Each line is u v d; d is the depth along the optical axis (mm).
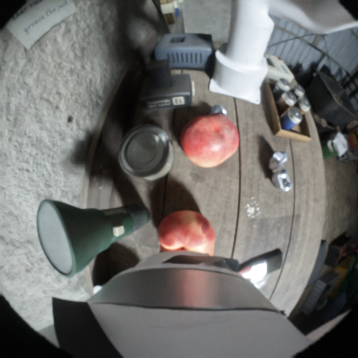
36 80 60
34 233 67
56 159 122
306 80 822
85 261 52
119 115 243
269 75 263
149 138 207
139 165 197
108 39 154
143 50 274
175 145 245
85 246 56
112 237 102
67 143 140
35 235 68
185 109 264
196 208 213
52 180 114
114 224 111
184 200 218
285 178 171
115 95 215
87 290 117
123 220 131
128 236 209
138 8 180
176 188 225
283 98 194
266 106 249
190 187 223
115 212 129
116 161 251
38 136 87
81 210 79
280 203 195
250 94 247
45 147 101
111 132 225
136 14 189
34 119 76
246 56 166
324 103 565
